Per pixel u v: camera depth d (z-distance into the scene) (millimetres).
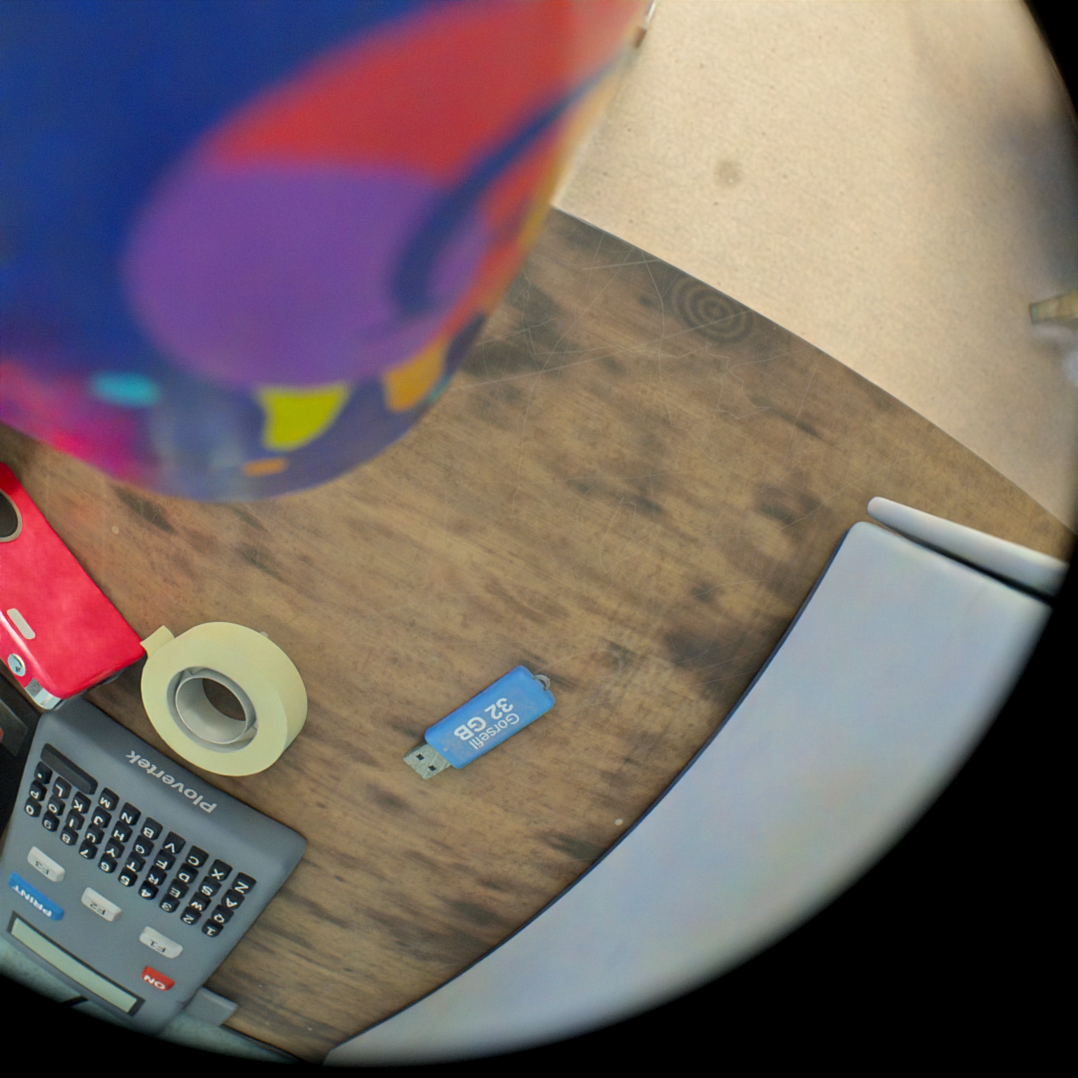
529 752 183
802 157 821
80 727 204
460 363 85
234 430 57
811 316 805
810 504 167
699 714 169
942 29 738
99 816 185
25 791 197
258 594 212
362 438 76
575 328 192
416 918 184
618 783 173
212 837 179
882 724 86
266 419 56
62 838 187
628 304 189
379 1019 179
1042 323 659
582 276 193
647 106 892
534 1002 110
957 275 728
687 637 174
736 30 858
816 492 167
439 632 195
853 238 791
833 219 802
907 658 91
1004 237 696
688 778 152
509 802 182
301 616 207
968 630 76
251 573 213
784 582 167
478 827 184
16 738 230
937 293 739
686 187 870
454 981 161
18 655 173
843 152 800
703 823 125
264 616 211
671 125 881
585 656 182
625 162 897
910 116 763
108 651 202
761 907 75
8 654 174
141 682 222
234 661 192
